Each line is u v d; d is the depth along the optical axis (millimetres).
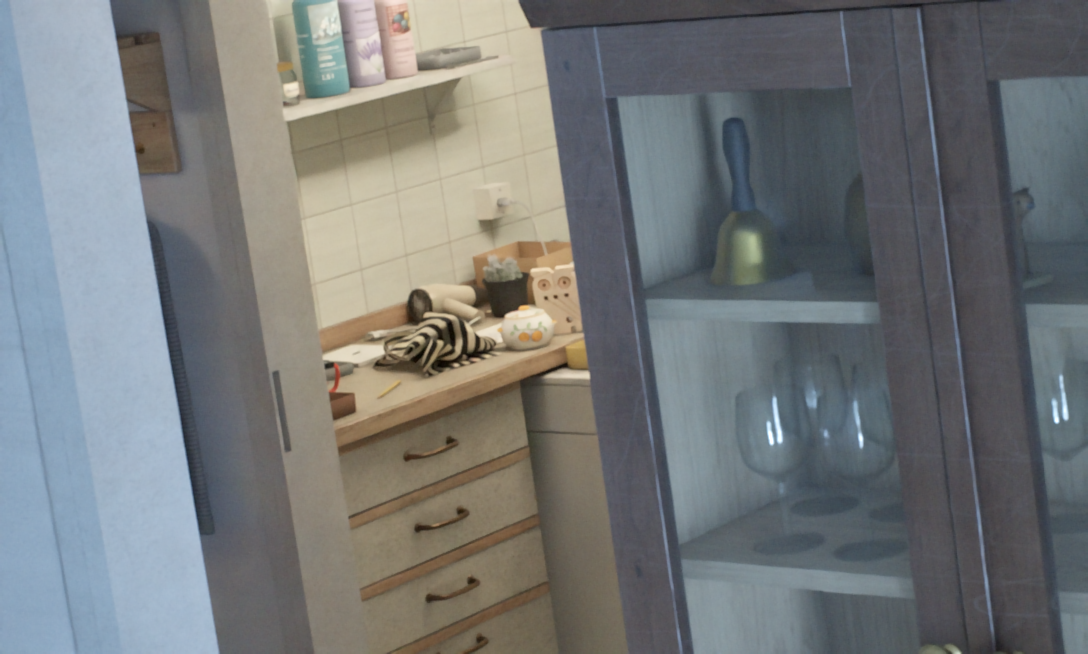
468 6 7029
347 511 5914
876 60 2284
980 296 2272
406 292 6883
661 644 2566
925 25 2248
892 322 2330
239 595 5876
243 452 5771
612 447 2550
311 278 6653
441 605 6122
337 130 6709
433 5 6939
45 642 3615
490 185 7062
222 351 5743
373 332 6715
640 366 2509
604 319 2523
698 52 2393
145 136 5717
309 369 5733
